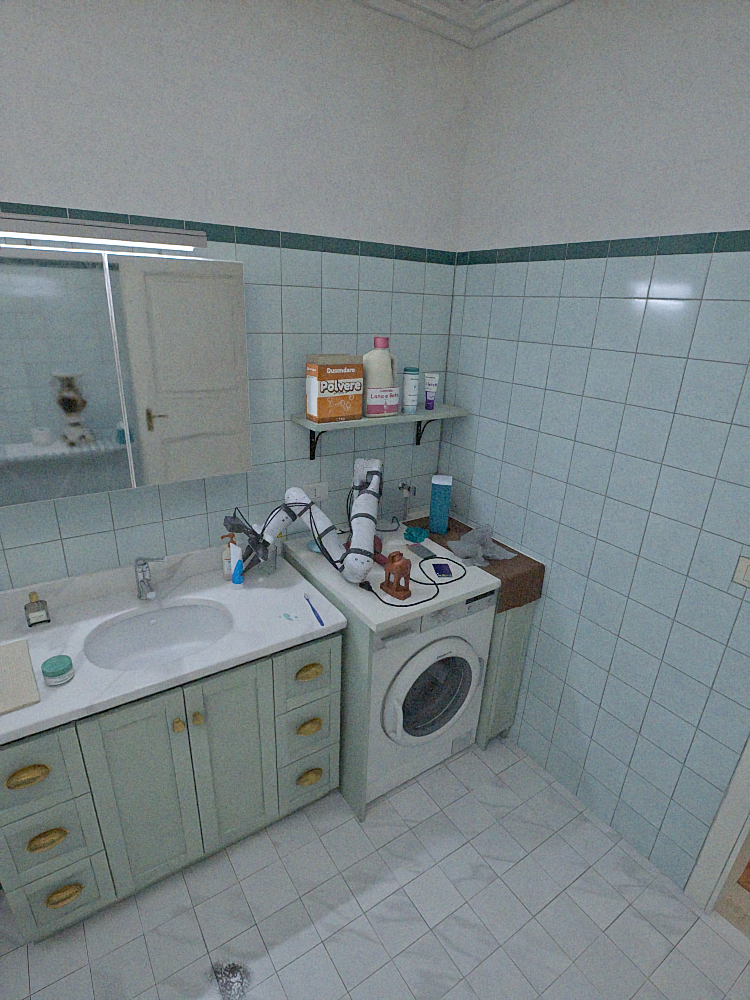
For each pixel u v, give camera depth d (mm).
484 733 2187
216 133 1467
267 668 1538
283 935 1527
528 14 1596
